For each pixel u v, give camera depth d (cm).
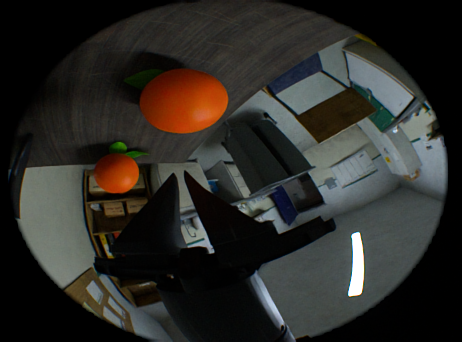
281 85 43.7
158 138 23.7
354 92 28.7
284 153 101.6
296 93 100.0
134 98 12.5
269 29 5.2
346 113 34.9
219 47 8.5
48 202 20.8
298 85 87.6
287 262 172.4
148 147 24.9
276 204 345.7
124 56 5.1
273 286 109.9
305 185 881.1
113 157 17.3
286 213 310.2
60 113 5.7
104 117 12.4
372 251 69.1
